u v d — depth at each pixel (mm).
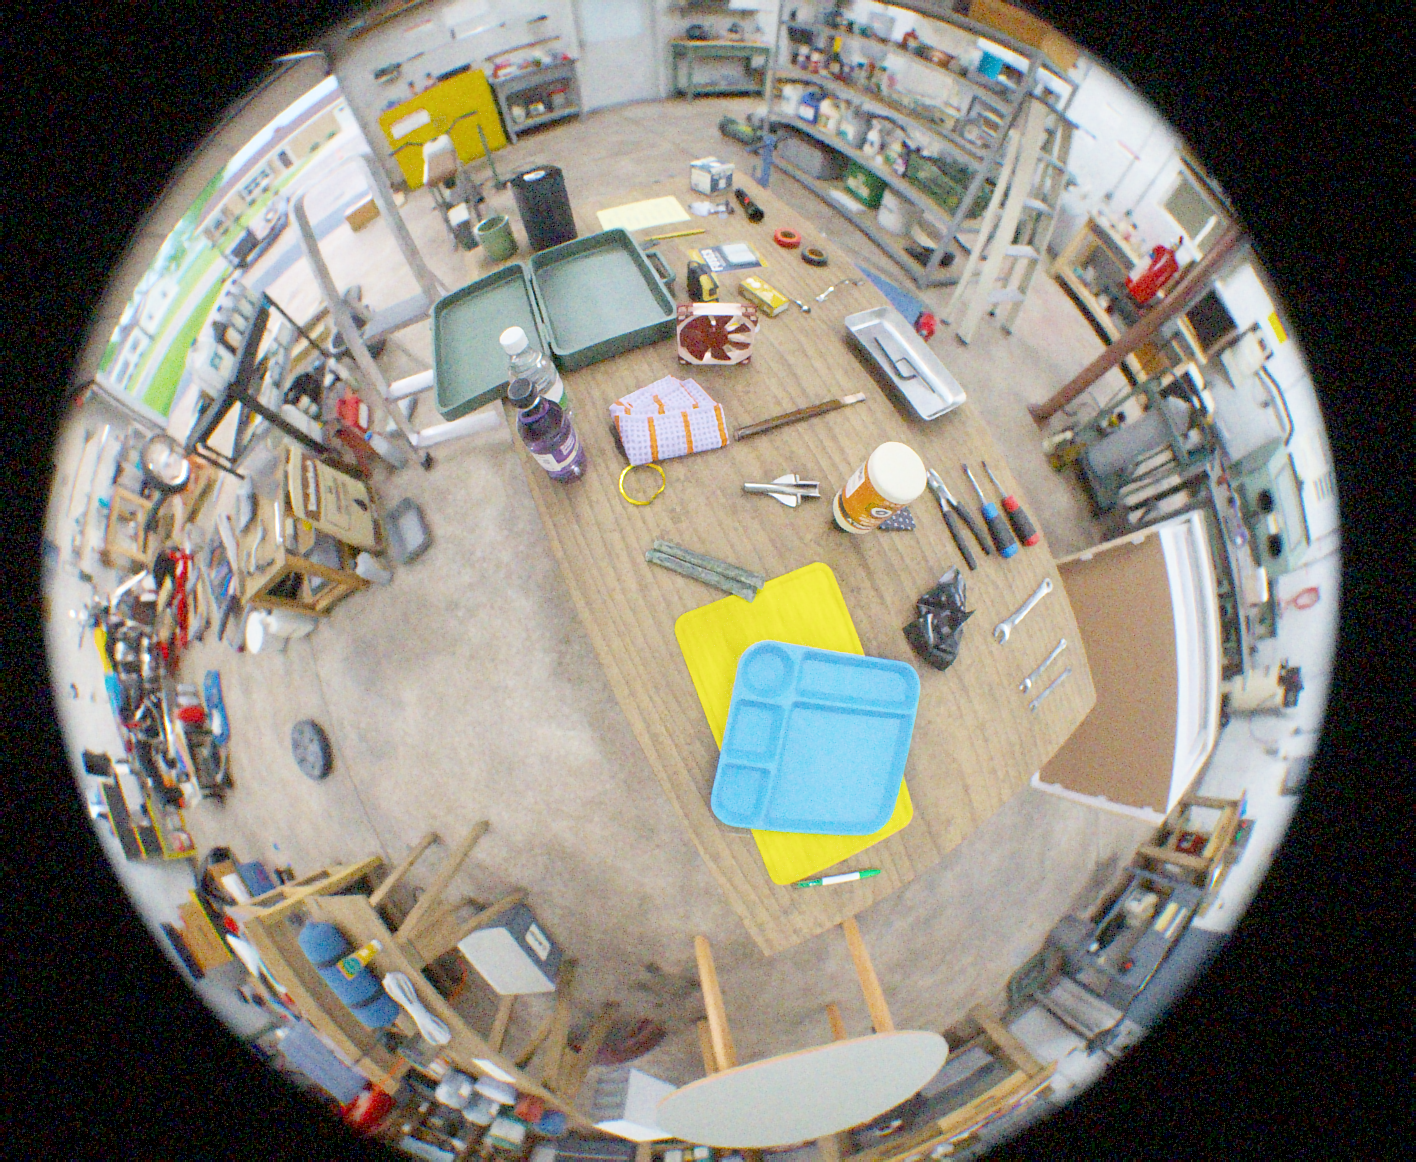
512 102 1947
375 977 442
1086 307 1917
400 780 1258
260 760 1211
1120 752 681
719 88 2318
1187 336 875
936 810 484
